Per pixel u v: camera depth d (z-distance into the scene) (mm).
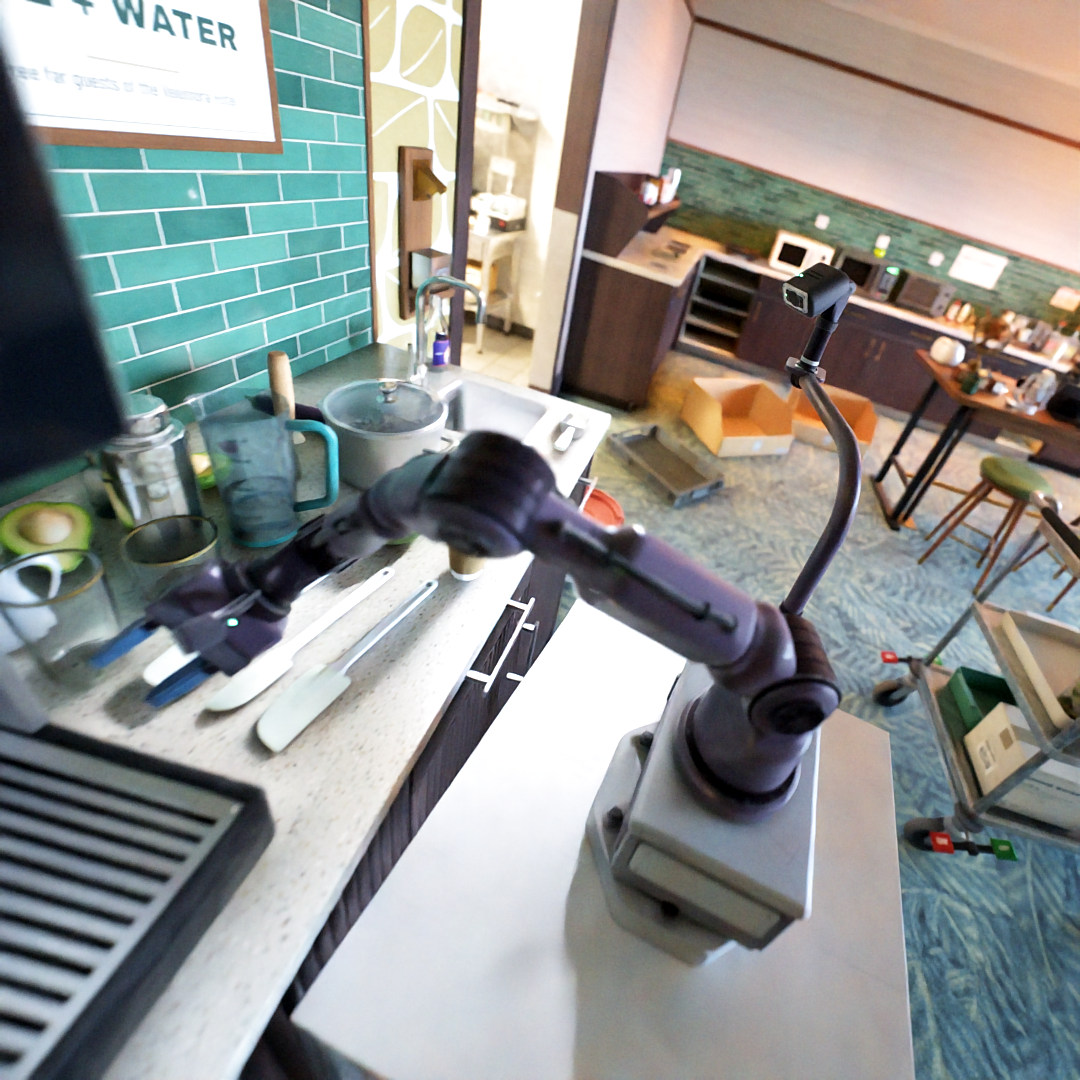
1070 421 2627
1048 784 1343
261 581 475
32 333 189
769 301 4328
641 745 639
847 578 2527
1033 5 2940
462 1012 448
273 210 902
